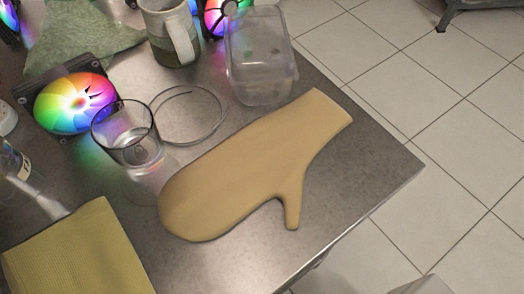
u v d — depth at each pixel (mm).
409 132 1625
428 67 1863
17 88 440
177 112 572
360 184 507
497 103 1735
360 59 1885
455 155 1561
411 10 2130
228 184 484
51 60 580
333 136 544
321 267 1281
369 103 1717
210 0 602
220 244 455
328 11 2107
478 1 1764
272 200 490
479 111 1704
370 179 512
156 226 466
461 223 1386
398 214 1401
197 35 615
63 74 455
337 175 515
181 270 436
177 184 478
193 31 591
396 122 1656
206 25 622
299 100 577
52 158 520
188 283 428
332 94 601
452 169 1521
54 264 431
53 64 583
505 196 1455
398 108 1703
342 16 2083
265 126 544
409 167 525
